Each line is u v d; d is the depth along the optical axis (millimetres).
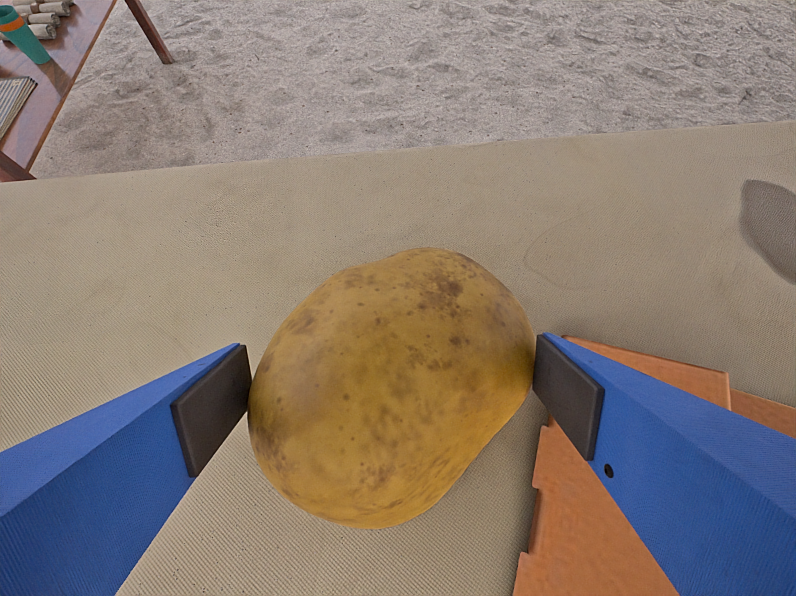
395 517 89
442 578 113
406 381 79
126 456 57
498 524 120
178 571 113
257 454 84
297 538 118
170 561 114
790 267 169
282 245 172
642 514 60
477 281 101
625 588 105
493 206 184
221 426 83
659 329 154
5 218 177
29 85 949
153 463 63
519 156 202
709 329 154
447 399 83
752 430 51
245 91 1365
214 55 1474
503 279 165
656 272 168
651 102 1372
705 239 178
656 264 170
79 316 154
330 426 73
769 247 176
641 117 1329
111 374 142
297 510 122
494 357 91
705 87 1425
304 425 74
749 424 53
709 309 159
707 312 158
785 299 161
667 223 181
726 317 157
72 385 139
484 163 199
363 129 1273
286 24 1591
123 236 172
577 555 111
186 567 113
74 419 59
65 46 1046
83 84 1376
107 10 1144
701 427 52
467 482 126
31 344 147
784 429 132
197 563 114
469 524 120
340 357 79
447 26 1602
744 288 164
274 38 1538
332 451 73
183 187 187
